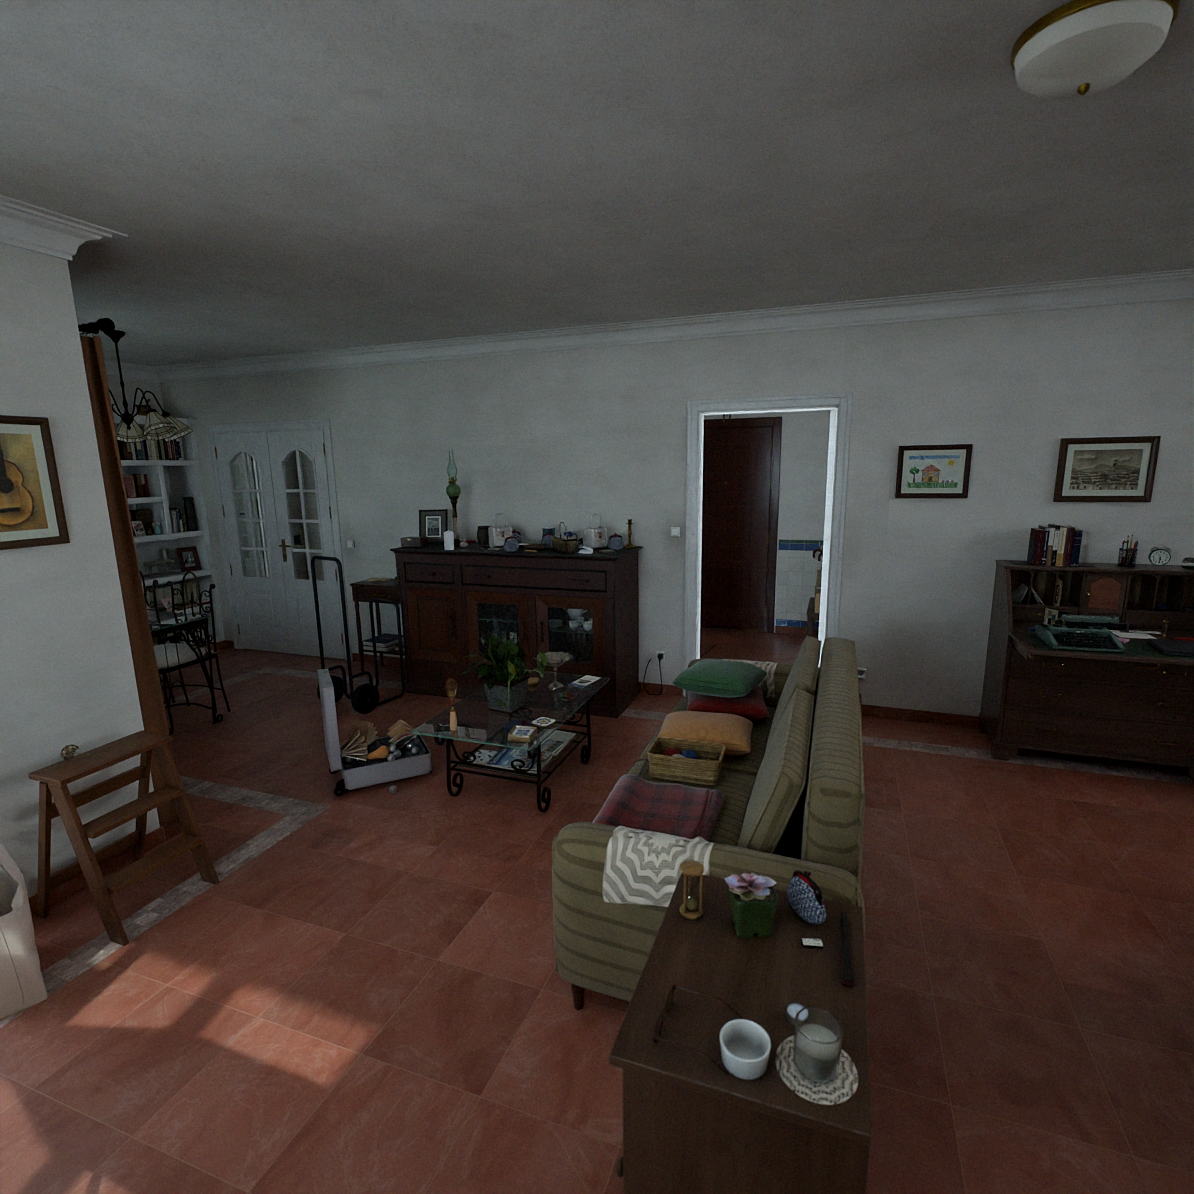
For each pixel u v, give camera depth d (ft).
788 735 6.932
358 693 14.944
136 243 8.957
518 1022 6.693
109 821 8.025
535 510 16.498
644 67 5.181
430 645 16.232
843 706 7.670
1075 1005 6.791
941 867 9.132
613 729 14.099
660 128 6.123
